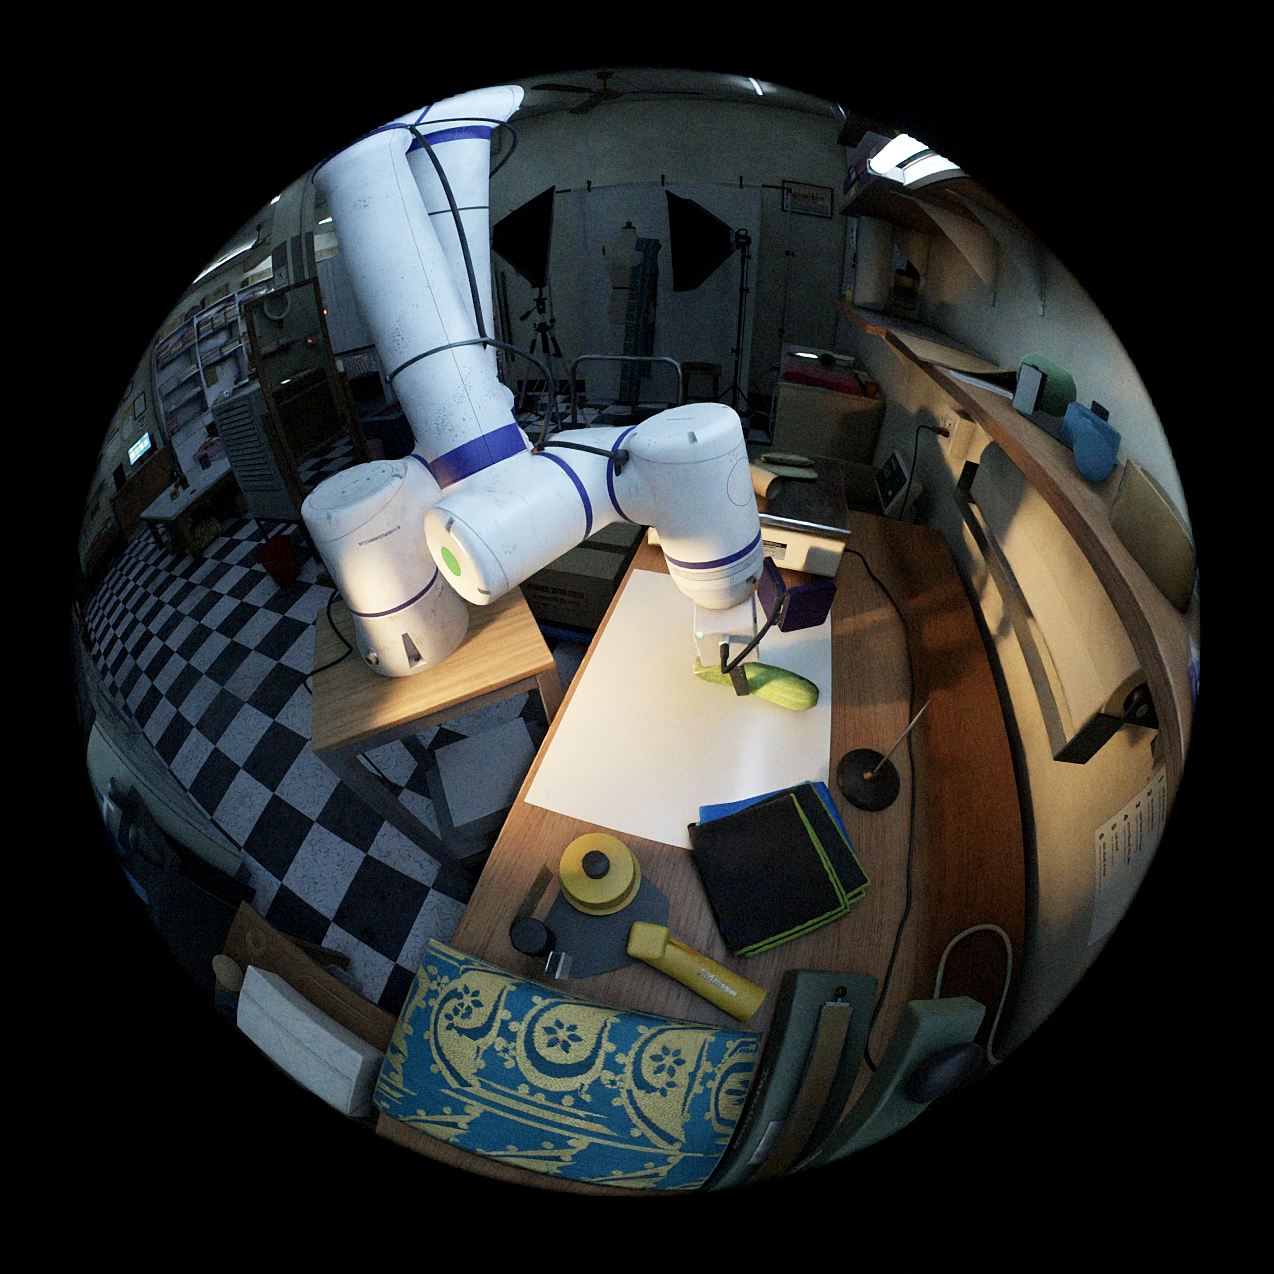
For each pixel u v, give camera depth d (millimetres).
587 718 565
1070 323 326
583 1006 313
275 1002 418
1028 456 235
